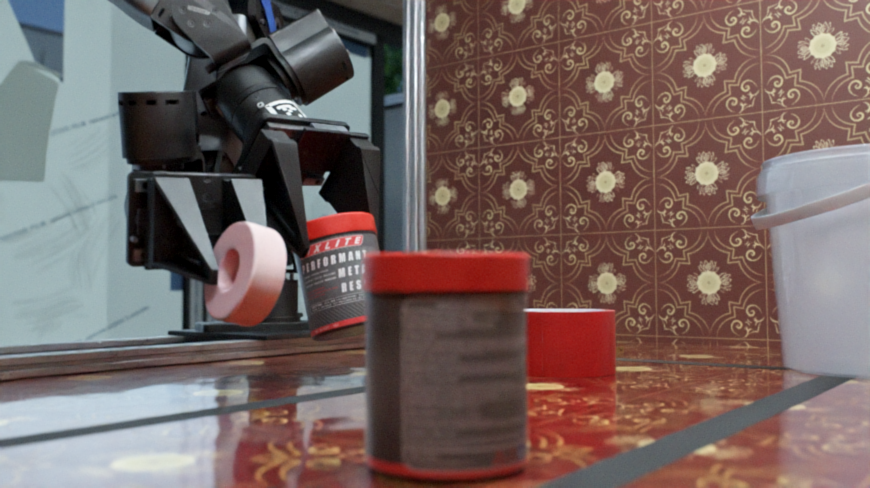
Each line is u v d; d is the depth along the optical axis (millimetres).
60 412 542
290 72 776
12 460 392
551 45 1319
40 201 2481
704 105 1166
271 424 491
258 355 960
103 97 2646
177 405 572
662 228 1196
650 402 580
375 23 3572
